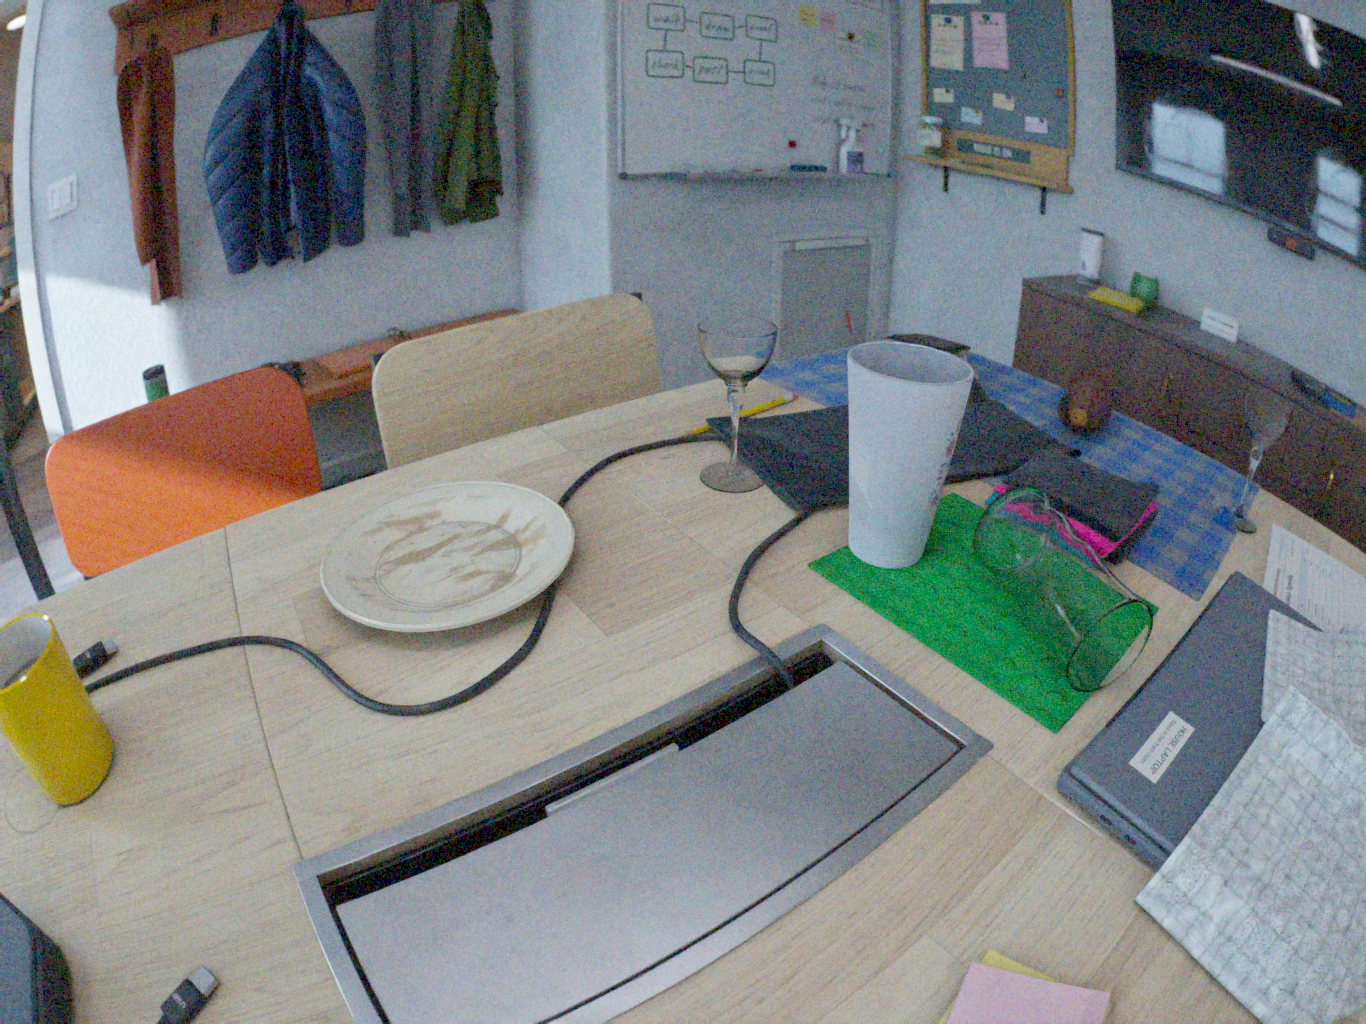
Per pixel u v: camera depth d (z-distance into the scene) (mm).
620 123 1679
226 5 1271
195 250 1628
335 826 321
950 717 389
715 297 2132
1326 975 149
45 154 1116
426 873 304
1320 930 172
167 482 753
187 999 202
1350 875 191
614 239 1851
